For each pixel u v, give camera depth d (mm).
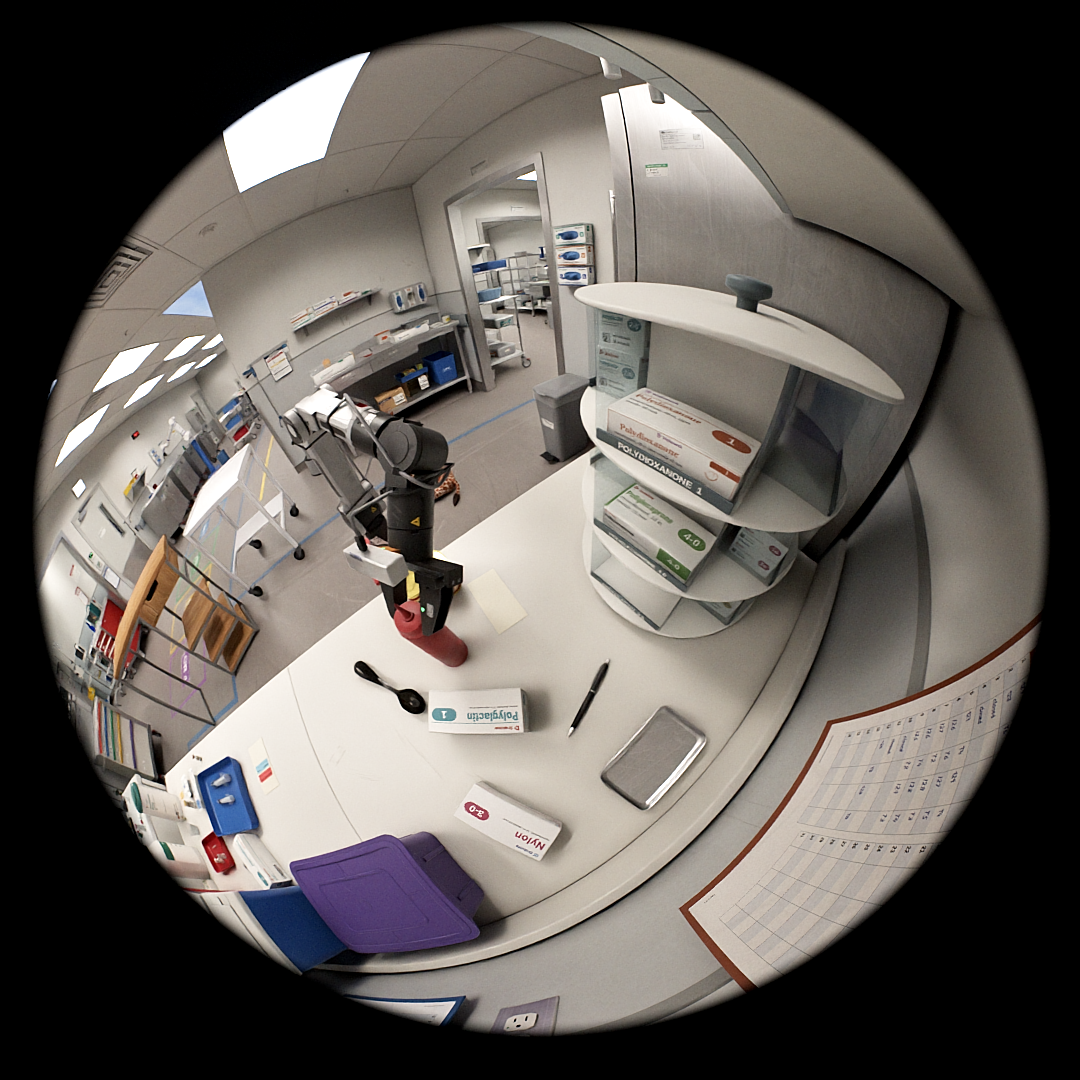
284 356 1885
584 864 229
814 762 127
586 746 357
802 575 468
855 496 355
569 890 189
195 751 237
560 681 428
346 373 2106
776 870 54
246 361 1602
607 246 1088
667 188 255
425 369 2756
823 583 383
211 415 5348
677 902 93
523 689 425
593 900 143
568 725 382
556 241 1194
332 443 449
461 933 93
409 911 110
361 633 504
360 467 2524
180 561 2151
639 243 397
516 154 794
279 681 428
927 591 107
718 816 198
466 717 349
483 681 438
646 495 379
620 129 171
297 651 1371
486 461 2285
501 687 430
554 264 1396
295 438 357
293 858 158
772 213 170
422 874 158
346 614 1533
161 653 1187
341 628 513
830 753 116
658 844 198
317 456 429
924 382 130
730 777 226
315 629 1471
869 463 301
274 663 1307
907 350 133
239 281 1012
